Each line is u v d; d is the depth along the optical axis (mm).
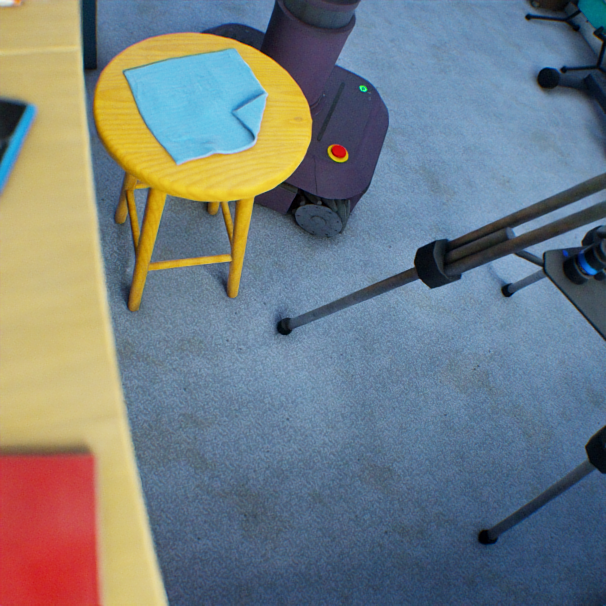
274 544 943
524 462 1171
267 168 695
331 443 1057
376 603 948
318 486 1013
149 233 829
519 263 1423
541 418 1236
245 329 1103
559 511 1146
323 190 1104
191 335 1062
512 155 1614
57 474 232
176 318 1067
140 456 938
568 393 1293
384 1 1776
